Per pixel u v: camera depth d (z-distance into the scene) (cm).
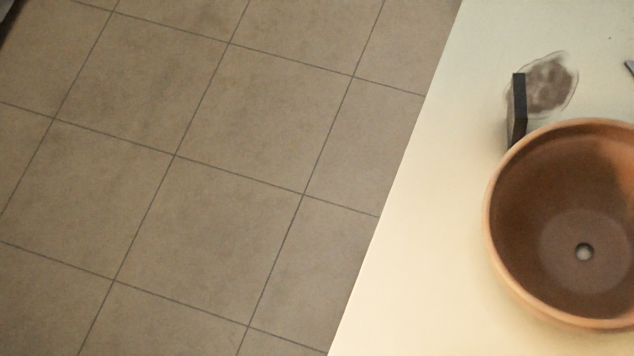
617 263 129.0
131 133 233.3
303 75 236.1
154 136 232.3
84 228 223.3
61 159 231.9
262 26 243.5
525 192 129.5
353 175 223.0
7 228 225.1
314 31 241.4
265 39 241.7
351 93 232.6
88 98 238.7
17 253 222.1
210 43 242.6
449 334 127.8
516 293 116.8
